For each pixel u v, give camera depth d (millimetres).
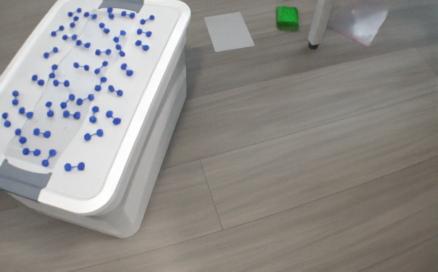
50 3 1150
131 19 703
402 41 1043
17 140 548
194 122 875
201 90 929
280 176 796
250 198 768
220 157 822
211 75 957
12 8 1146
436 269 671
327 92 927
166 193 774
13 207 748
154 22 693
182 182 788
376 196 767
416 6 1148
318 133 858
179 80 785
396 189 775
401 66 984
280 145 840
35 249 698
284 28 1061
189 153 828
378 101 912
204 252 704
